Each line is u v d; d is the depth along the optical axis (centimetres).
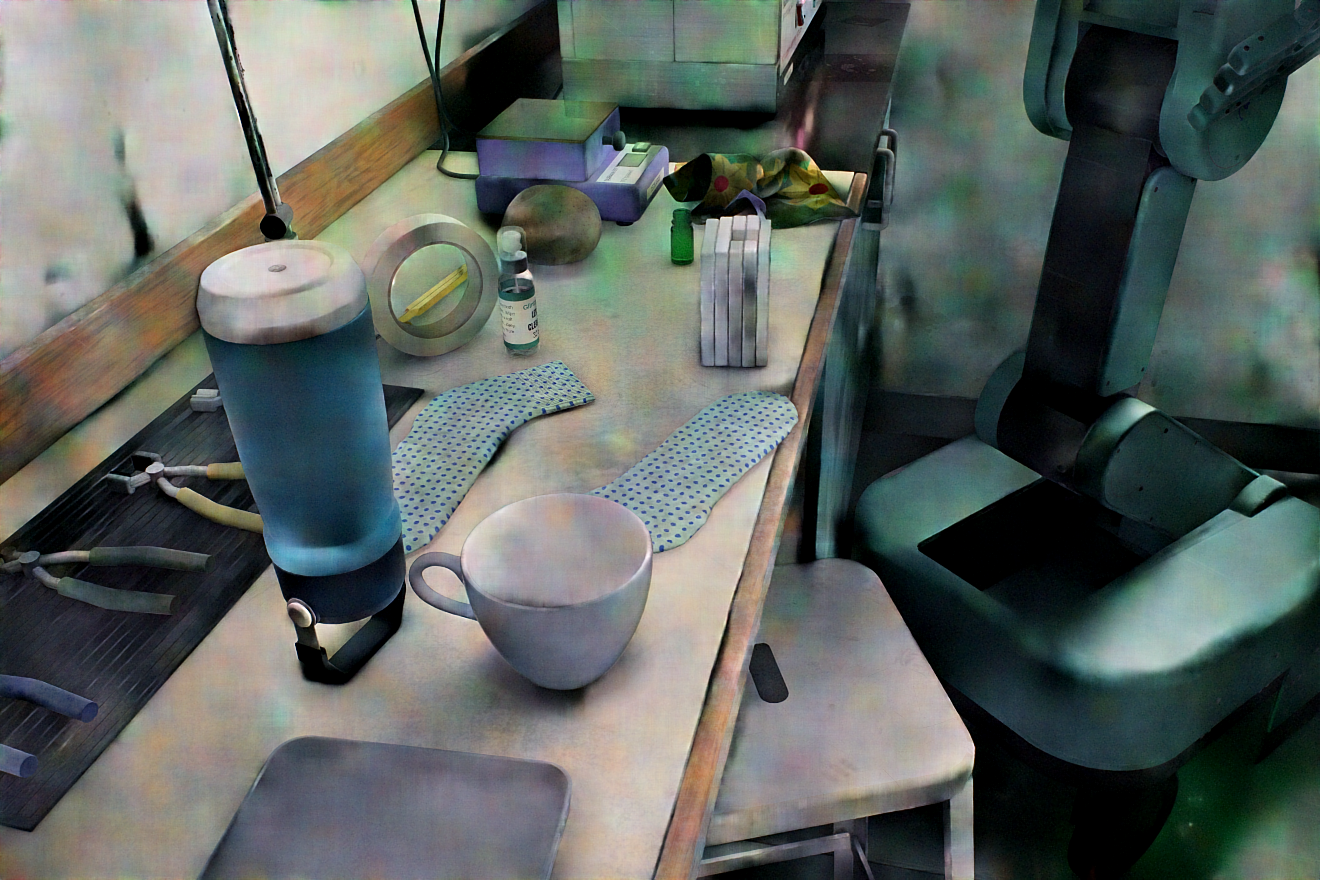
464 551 59.9
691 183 117.9
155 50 93.8
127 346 91.1
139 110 92.6
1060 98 125.4
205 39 99.9
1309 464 230.2
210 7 90.2
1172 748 138.9
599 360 93.3
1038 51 124.3
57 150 84.5
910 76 210.1
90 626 66.6
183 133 98.3
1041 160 212.4
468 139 143.5
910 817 162.2
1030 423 140.6
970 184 217.8
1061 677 135.2
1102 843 142.6
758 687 93.7
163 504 76.9
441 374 92.0
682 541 72.0
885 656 96.4
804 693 93.0
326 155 117.7
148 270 93.6
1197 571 147.2
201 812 55.4
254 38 106.9
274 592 69.4
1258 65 52.7
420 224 89.1
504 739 58.9
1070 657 134.8
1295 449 229.2
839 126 144.1
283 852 53.0
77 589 67.8
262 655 64.7
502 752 58.2
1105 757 137.9
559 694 61.5
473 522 74.9
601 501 63.6
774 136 141.4
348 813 54.8
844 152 135.6
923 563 150.4
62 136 84.8
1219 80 54.4
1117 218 125.0
